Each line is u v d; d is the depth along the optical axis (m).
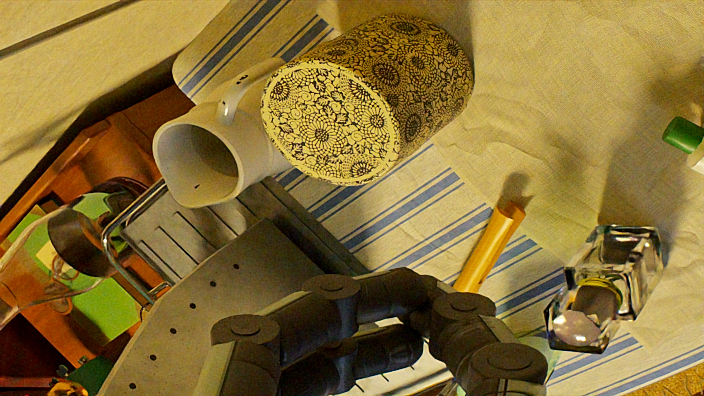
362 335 0.288
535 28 0.468
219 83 0.621
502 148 0.512
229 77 0.614
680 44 0.422
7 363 1.330
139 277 1.142
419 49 0.481
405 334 0.287
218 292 0.601
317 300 0.269
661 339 0.494
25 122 0.934
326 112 0.474
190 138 0.567
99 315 1.184
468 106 0.514
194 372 0.557
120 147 1.057
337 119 0.472
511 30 0.477
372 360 0.282
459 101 0.496
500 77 0.494
